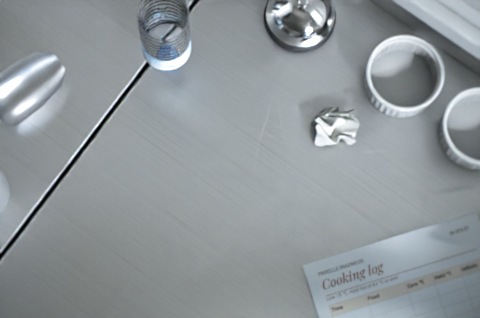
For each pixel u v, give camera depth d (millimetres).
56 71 1525
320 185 1518
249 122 1534
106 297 1486
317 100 1541
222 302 1486
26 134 1528
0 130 1528
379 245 1500
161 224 1506
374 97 1501
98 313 1482
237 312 1484
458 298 1487
